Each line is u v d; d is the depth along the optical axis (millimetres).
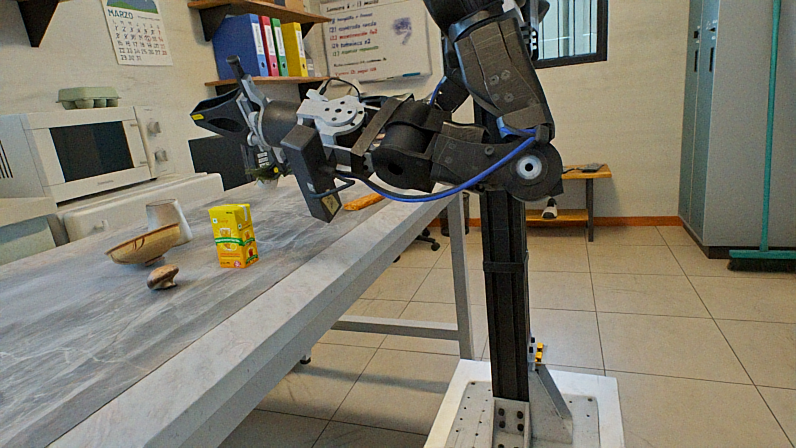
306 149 438
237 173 1900
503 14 453
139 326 598
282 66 2628
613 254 2706
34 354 556
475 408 844
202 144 1916
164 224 932
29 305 713
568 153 3166
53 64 1732
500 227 682
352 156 492
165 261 855
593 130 3076
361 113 505
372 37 3370
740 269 2296
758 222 2381
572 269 2559
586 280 2406
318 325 658
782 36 2148
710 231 2461
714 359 1674
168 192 1452
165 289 716
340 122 490
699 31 2514
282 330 560
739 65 2227
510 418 760
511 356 734
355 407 1617
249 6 2469
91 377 490
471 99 3275
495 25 446
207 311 619
